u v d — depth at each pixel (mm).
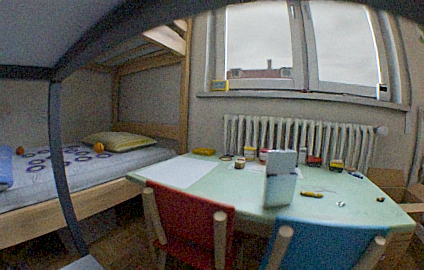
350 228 195
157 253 569
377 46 587
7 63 157
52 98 294
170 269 587
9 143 632
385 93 538
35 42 143
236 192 422
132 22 124
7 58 140
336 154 725
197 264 382
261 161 709
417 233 252
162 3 100
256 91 888
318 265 232
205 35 1059
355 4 60
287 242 244
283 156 338
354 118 685
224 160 729
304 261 249
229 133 1012
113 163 723
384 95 544
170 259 652
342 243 203
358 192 348
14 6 52
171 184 455
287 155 340
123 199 708
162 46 890
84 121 1279
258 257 670
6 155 416
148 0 105
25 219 278
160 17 121
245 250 731
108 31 135
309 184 454
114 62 1283
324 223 226
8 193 252
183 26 1004
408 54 409
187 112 1154
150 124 1296
